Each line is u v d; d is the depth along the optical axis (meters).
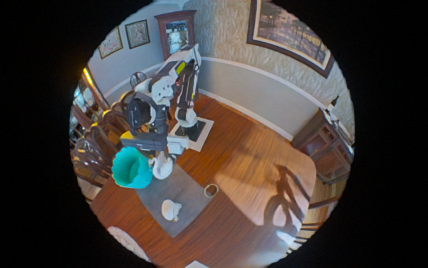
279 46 0.640
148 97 0.159
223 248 0.191
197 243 0.206
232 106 1.899
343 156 0.383
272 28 0.516
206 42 1.188
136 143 0.159
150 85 0.187
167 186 0.351
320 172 0.768
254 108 1.590
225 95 1.836
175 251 0.166
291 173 0.376
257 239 0.203
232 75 1.421
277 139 0.512
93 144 0.310
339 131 0.441
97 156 0.746
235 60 1.188
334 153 0.517
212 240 0.218
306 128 0.966
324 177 0.722
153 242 0.174
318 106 0.736
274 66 0.892
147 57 1.087
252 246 0.183
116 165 0.284
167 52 0.992
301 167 0.388
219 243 0.208
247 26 0.673
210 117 0.610
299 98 0.912
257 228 0.238
